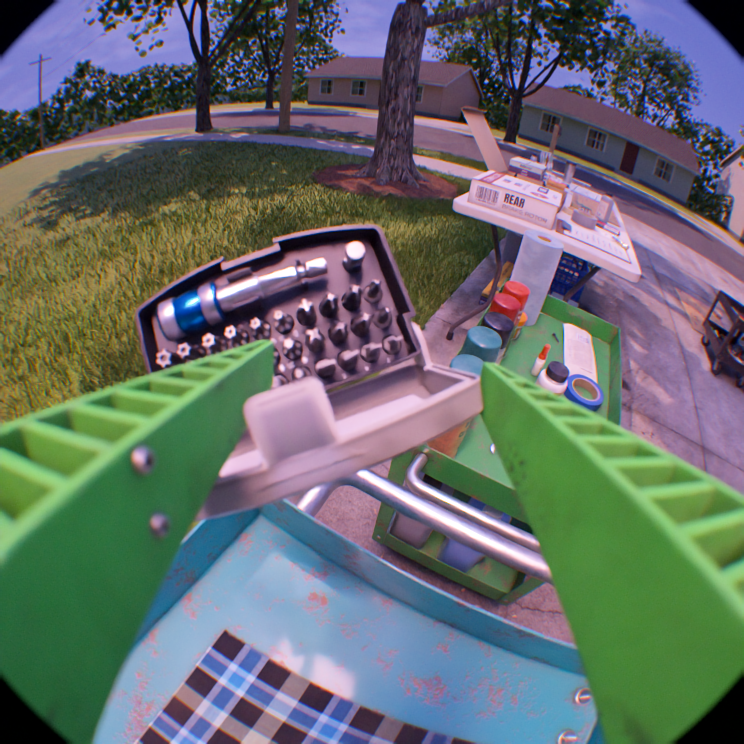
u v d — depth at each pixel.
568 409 0.075
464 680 0.233
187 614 0.252
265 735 0.179
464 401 0.101
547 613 0.884
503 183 1.251
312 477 0.090
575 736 0.161
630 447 0.056
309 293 0.145
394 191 3.862
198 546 0.264
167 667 0.209
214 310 0.125
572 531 0.050
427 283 2.265
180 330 0.125
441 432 0.099
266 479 0.087
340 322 0.138
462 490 0.629
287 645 0.249
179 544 0.052
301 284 0.145
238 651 0.235
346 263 0.142
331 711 0.205
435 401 0.097
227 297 0.128
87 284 1.980
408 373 0.156
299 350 0.139
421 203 3.664
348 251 0.134
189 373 0.073
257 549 0.315
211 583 0.280
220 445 0.072
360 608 0.283
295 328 0.143
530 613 0.888
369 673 0.237
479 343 0.602
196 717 0.178
